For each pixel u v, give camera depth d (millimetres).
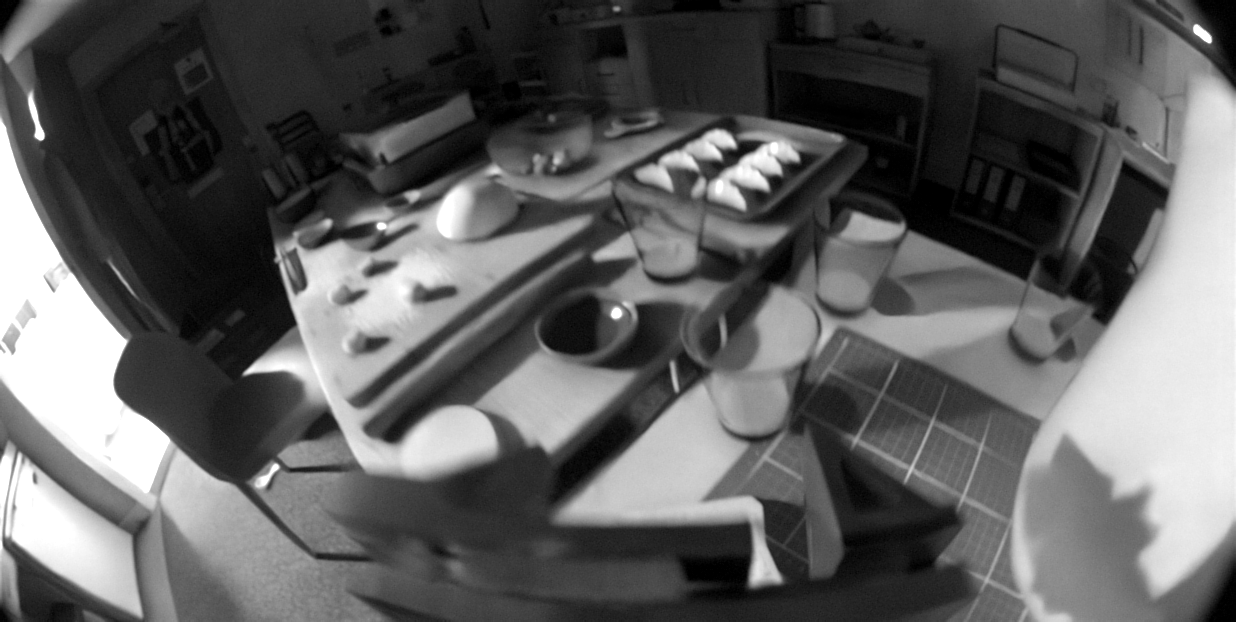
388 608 56
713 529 61
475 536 67
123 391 480
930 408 266
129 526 909
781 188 495
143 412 504
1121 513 61
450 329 400
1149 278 72
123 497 900
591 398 323
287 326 1715
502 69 2903
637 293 400
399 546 76
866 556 72
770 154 511
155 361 651
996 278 343
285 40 1669
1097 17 433
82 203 600
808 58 1466
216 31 1268
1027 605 111
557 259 465
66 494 557
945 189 1681
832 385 305
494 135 896
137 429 1400
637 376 331
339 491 1091
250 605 773
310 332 432
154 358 651
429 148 725
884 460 249
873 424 272
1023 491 151
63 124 549
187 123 1410
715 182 474
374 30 2059
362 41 2031
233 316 1428
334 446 1227
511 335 390
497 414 327
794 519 238
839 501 84
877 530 73
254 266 1757
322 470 1158
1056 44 660
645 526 65
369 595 55
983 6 906
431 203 669
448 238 516
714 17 1624
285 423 750
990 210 1316
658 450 301
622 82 2316
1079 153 887
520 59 2957
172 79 1218
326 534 979
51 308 856
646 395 1185
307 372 861
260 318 1587
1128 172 687
